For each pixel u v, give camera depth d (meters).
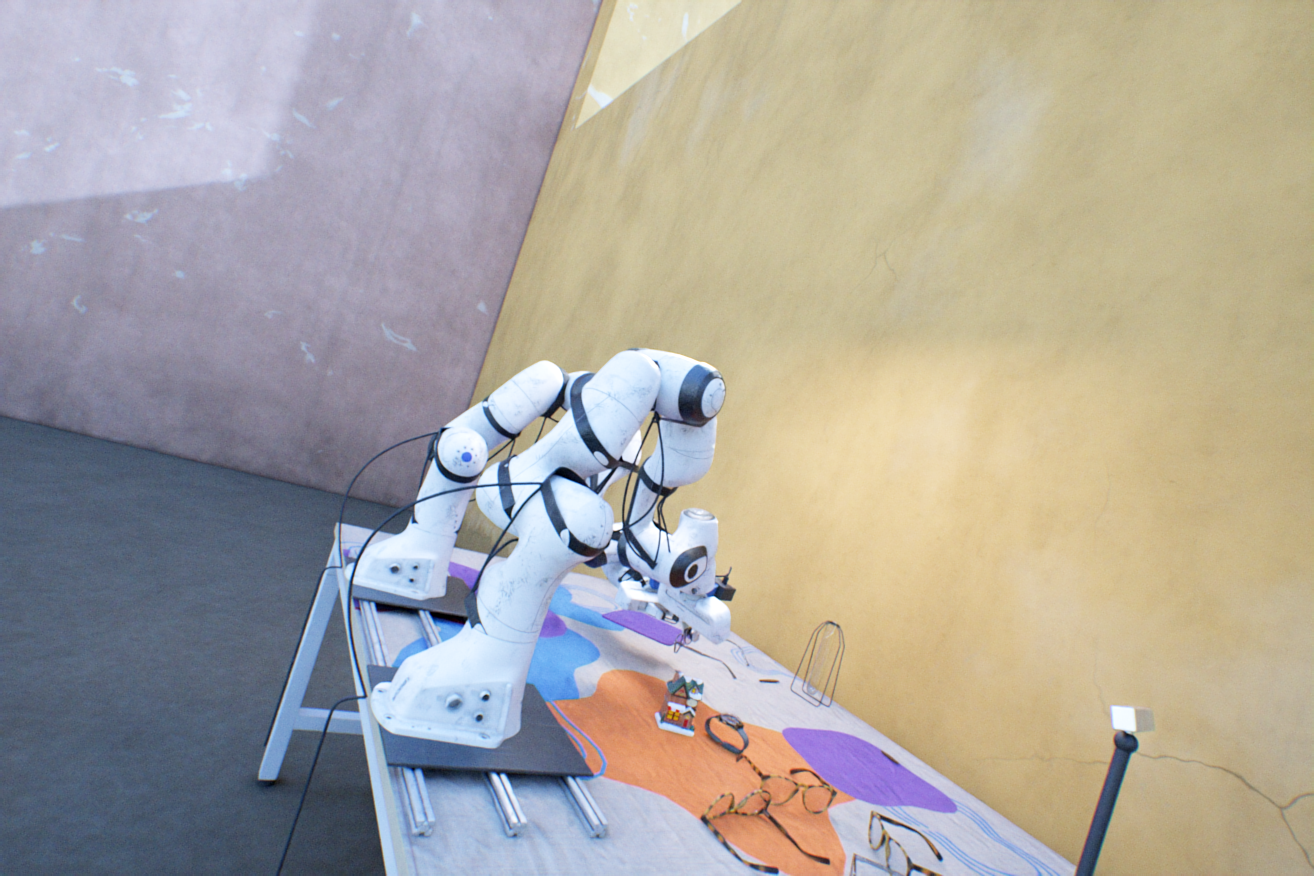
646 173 4.481
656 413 1.185
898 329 2.182
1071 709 1.450
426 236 6.459
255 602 3.330
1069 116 1.866
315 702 2.589
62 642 2.434
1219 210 1.479
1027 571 1.613
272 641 2.976
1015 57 2.088
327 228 6.082
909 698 1.781
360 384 6.378
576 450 1.057
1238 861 1.166
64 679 2.224
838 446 2.264
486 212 6.674
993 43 2.181
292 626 3.195
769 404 2.648
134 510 4.094
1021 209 1.913
